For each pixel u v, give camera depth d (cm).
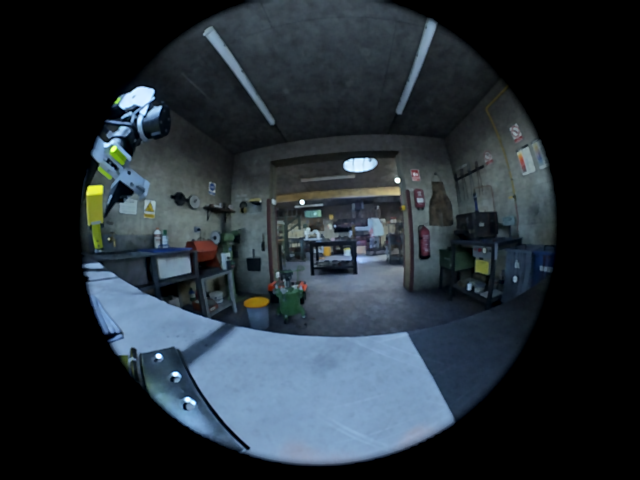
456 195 212.4
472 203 176.1
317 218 923.1
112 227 69.9
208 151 203.1
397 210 860.3
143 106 12.3
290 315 164.2
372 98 155.1
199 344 8.8
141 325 8.1
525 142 59.8
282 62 102.1
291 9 44.8
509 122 72.1
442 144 217.4
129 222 89.9
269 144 257.7
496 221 123.3
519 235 91.2
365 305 196.5
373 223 643.8
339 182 501.4
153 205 119.5
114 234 72.0
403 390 5.1
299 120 200.5
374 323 148.7
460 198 204.4
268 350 9.7
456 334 8.2
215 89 116.5
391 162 346.3
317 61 104.3
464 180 181.7
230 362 7.7
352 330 140.8
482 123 117.2
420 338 9.3
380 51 86.2
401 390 5.1
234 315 170.4
